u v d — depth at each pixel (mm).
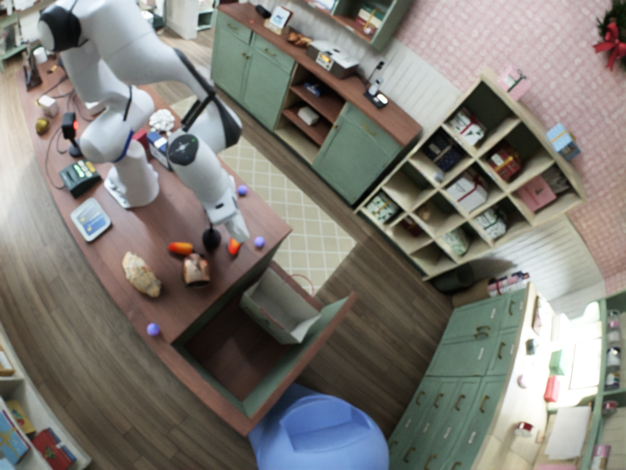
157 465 997
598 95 875
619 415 596
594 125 985
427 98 1636
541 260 1717
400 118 1721
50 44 248
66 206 700
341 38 1713
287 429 756
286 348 1091
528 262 1812
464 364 1516
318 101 1922
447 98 1547
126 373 1196
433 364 1786
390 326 1978
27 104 747
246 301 923
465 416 1144
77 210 705
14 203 1226
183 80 429
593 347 1098
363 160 1905
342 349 1764
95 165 806
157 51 363
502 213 1640
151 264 756
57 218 1371
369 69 1757
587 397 785
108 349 1211
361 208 2249
